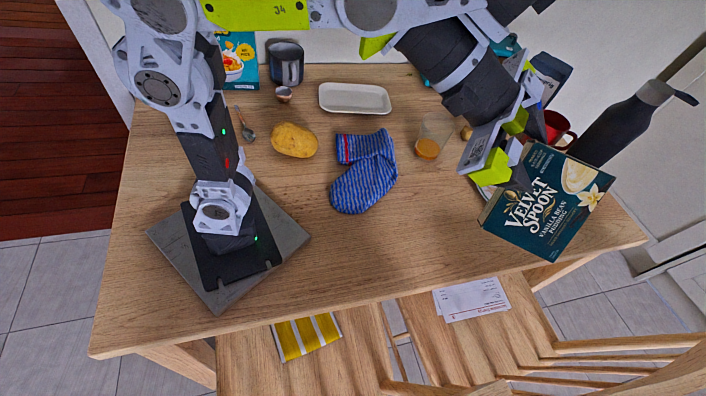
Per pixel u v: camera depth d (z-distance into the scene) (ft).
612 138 2.161
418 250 2.057
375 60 3.258
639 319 4.801
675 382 1.380
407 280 1.925
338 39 2.978
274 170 2.253
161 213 1.931
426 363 2.585
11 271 3.877
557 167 1.082
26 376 3.332
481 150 0.905
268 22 0.790
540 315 2.972
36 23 6.632
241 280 1.718
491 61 0.900
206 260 1.722
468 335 2.761
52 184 4.612
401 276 1.935
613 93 4.686
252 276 1.740
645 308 4.927
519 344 2.783
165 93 0.935
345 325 2.656
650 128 4.723
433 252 2.066
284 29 0.804
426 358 2.601
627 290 5.069
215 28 0.816
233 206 1.476
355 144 2.449
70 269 3.983
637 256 5.255
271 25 0.796
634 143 4.939
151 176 2.070
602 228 2.412
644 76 4.546
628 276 5.228
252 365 2.383
